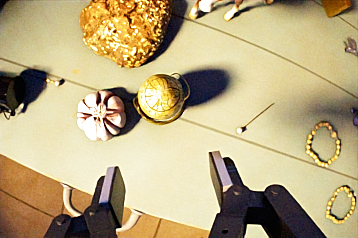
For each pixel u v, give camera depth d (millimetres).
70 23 308
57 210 812
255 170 319
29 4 304
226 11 322
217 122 317
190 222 312
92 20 284
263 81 323
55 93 305
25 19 303
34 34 304
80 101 288
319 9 333
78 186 304
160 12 285
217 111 318
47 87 304
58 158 303
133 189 309
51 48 305
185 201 313
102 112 276
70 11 308
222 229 97
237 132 315
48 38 305
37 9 304
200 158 315
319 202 326
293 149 324
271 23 326
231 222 99
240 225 97
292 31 328
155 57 314
